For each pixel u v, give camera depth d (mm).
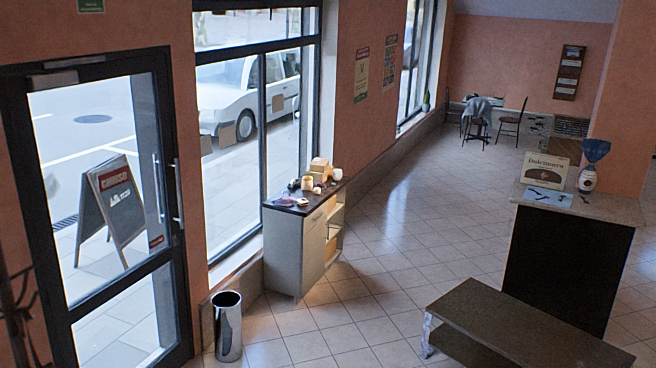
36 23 2037
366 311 4145
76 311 2513
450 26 9307
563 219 3721
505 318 3417
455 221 5833
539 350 3125
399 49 6657
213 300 3456
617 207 3652
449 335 3653
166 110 2830
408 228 5611
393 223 5714
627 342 3913
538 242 3857
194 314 3458
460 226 5715
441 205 6249
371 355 3653
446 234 5513
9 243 2110
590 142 3739
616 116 3733
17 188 2097
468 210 6141
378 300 4298
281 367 3500
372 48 5702
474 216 5985
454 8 9290
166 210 3009
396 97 6953
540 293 3985
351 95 5381
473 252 5158
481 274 4765
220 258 3933
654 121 3641
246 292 4037
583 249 3730
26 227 2168
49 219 2270
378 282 4560
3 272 1772
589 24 8571
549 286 3935
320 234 4206
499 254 5142
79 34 2227
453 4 9162
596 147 3725
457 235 5501
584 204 3678
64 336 2473
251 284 4088
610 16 8306
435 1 8694
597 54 8666
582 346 3178
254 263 4025
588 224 3657
